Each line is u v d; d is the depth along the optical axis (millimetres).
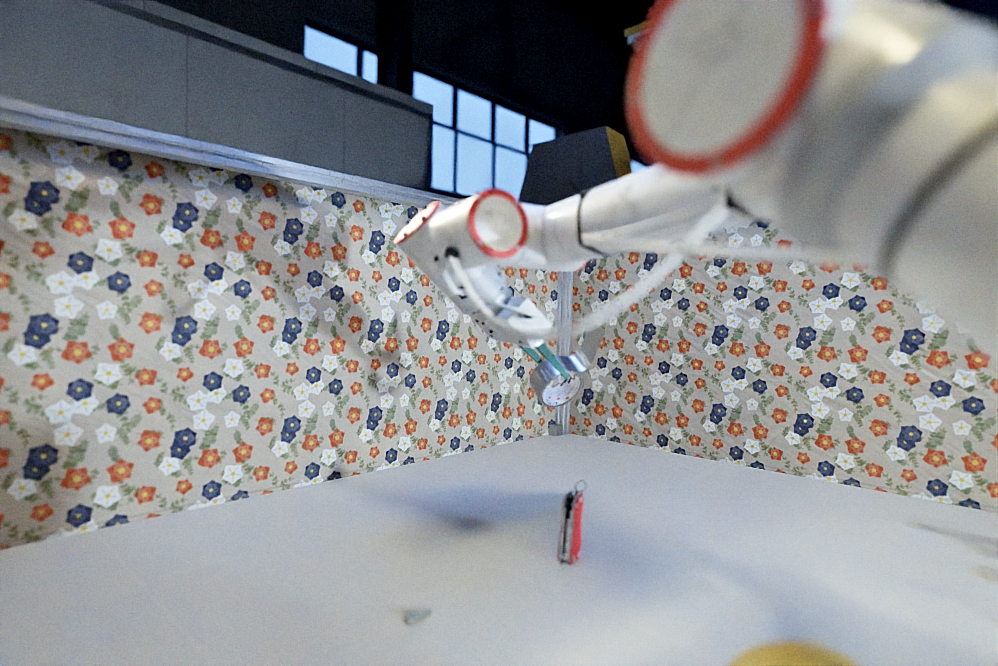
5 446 746
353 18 8553
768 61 269
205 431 923
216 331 931
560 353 1572
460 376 1321
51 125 748
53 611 594
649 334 1414
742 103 281
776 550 789
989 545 821
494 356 1400
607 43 13496
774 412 1212
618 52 13823
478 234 628
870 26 249
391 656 526
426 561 733
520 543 797
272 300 997
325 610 606
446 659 523
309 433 1053
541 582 680
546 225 676
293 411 1030
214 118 3149
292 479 1032
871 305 1091
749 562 748
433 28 9669
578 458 1296
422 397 1242
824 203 265
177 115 3014
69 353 792
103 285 819
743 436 1257
